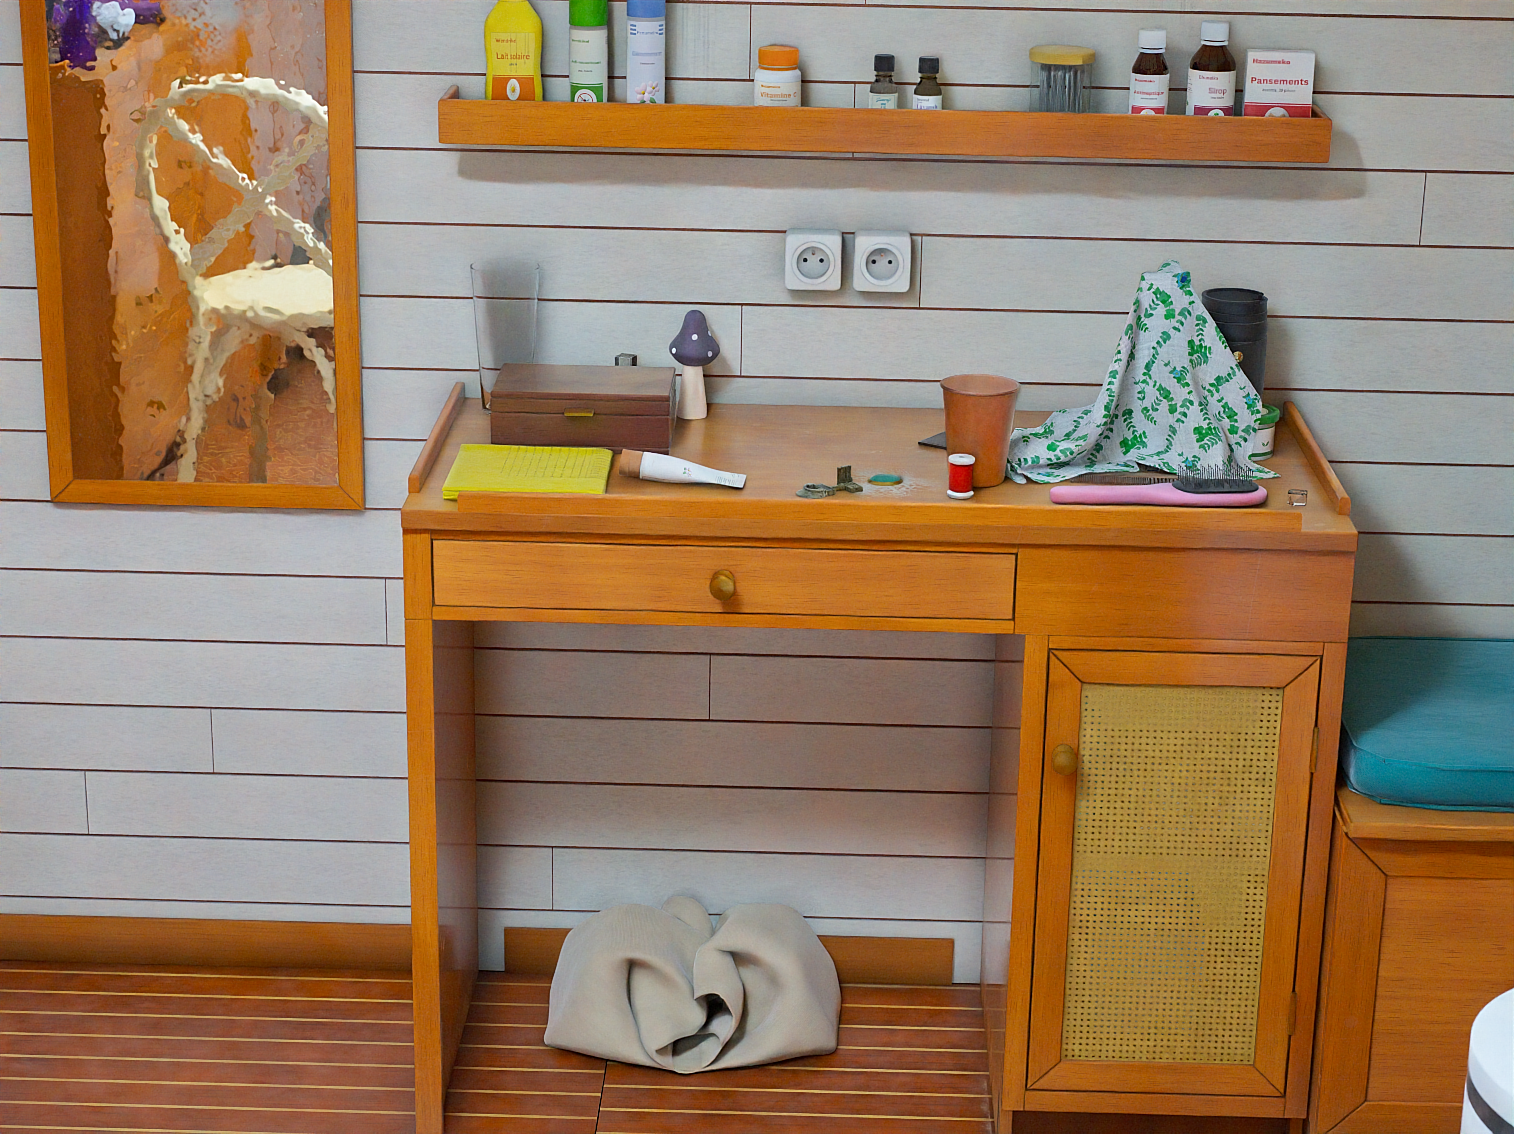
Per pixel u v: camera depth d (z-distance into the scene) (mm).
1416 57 3268
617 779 3570
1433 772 3021
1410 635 3487
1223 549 2985
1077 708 3044
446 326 3393
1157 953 3139
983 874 3599
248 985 3608
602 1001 3420
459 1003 3456
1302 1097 3183
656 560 3003
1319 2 3251
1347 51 3267
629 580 3011
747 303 3379
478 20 3279
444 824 3270
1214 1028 3167
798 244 3315
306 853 3612
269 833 3604
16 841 3616
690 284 3370
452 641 3303
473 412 3351
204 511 3472
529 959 3644
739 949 3450
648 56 3213
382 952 3646
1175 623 3012
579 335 3393
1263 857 3101
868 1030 3523
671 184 3333
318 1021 3519
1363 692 3218
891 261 3346
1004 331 3379
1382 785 3040
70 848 3617
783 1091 3373
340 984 3615
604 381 3221
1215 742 3060
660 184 3334
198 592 3505
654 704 3538
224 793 3589
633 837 3595
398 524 3472
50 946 3654
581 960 3460
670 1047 3434
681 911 3584
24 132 3332
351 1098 3338
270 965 3656
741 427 3309
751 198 3336
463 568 3011
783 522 2976
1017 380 3398
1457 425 3402
